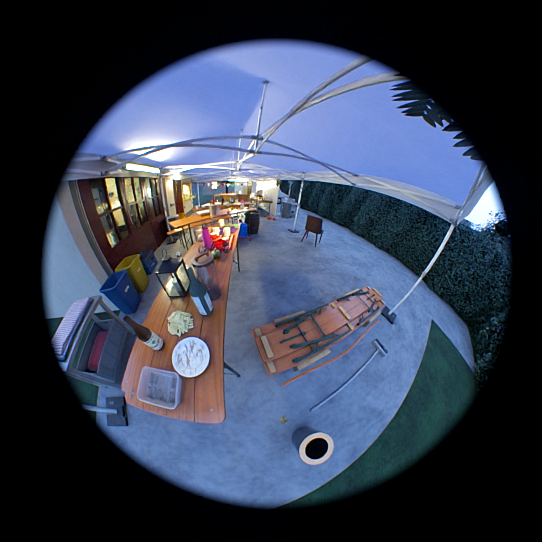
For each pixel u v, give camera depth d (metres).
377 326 1.480
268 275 2.151
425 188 0.747
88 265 0.471
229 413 0.611
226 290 0.764
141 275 1.327
